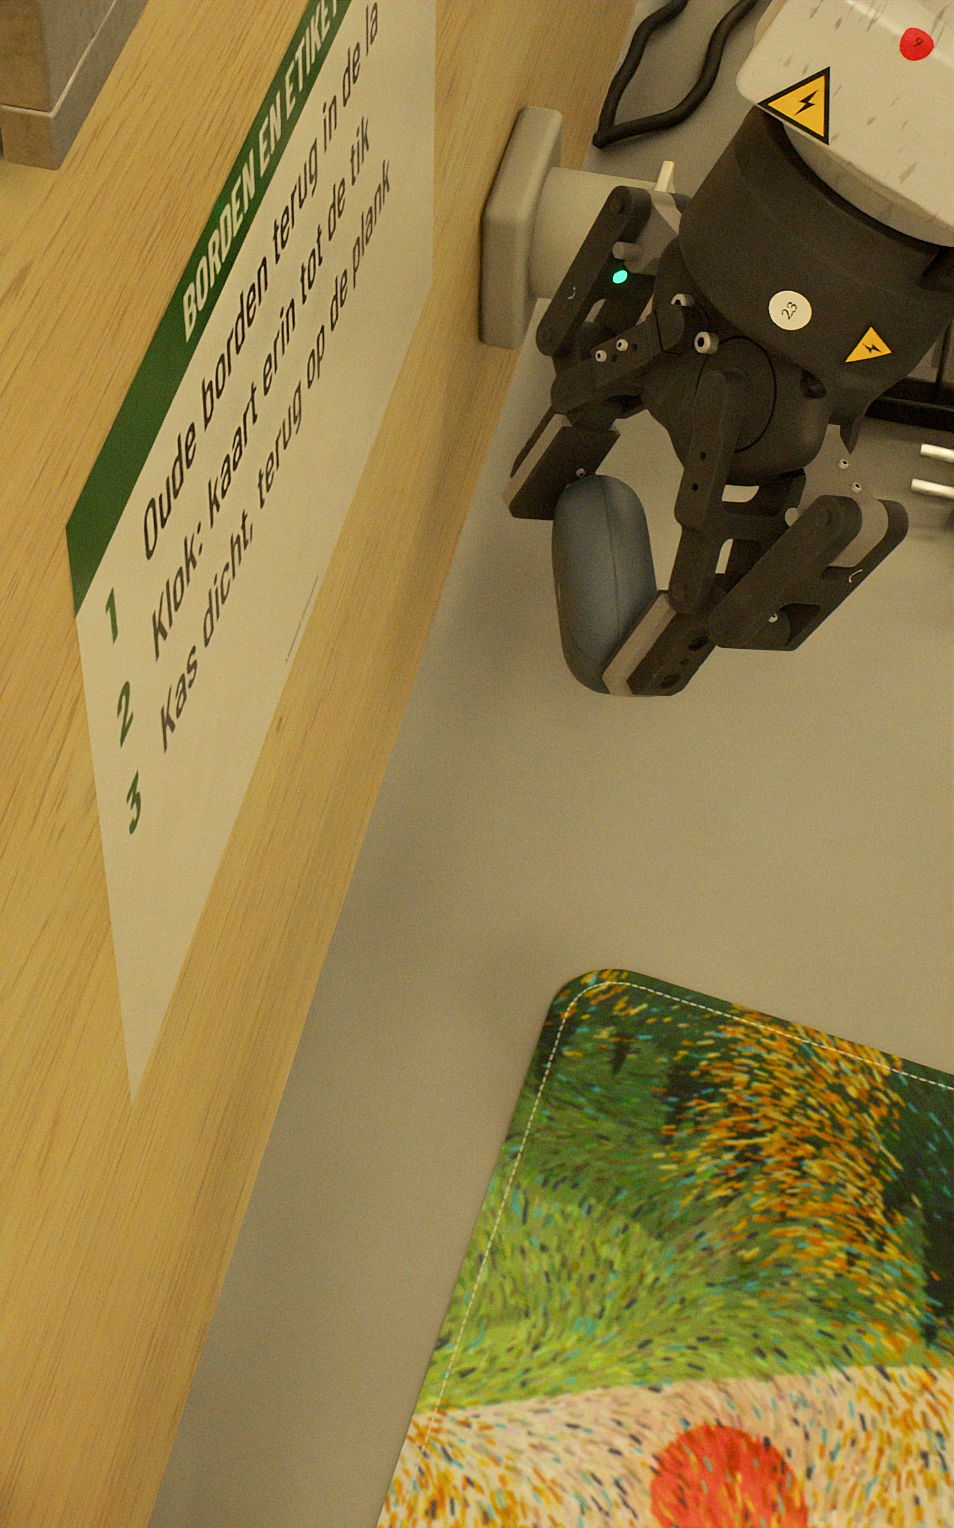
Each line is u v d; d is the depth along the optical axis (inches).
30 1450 25.31
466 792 39.00
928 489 42.17
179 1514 32.10
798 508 29.68
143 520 23.60
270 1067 33.30
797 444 29.77
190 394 24.39
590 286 32.74
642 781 39.01
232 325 25.43
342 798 34.99
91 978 24.58
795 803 38.65
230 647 27.55
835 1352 33.07
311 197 27.63
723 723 39.68
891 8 26.56
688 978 36.72
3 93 17.54
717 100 49.73
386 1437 32.60
